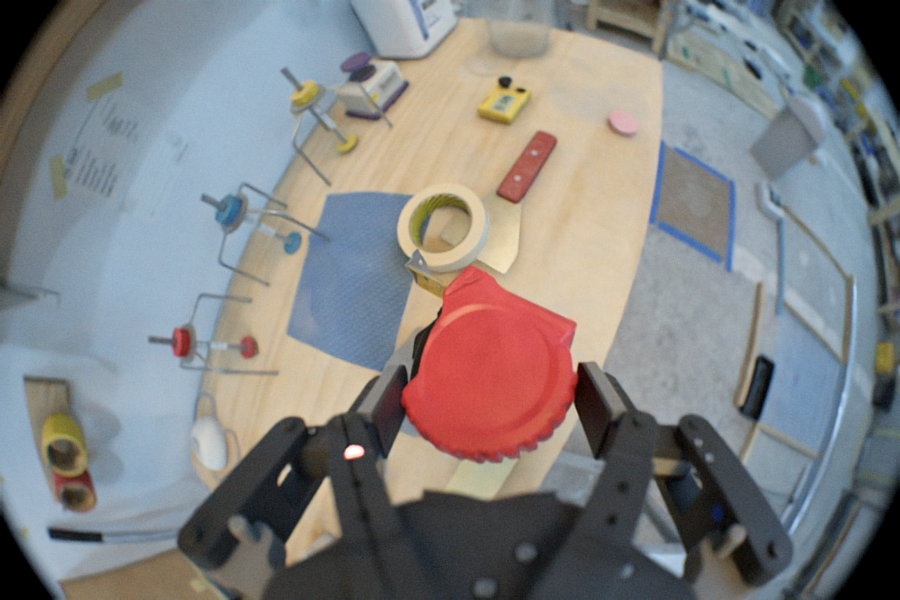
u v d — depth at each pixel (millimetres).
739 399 755
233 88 285
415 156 401
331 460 58
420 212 357
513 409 97
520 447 93
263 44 276
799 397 624
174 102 209
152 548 265
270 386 396
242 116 332
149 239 272
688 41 1053
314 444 75
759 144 776
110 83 93
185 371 408
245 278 448
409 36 386
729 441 757
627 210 316
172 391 381
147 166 221
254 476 54
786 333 727
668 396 898
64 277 134
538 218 342
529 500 50
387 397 97
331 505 340
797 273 729
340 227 407
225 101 287
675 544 303
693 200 978
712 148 971
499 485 297
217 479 401
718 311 885
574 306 315
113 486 208
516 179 335
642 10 969
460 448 94
